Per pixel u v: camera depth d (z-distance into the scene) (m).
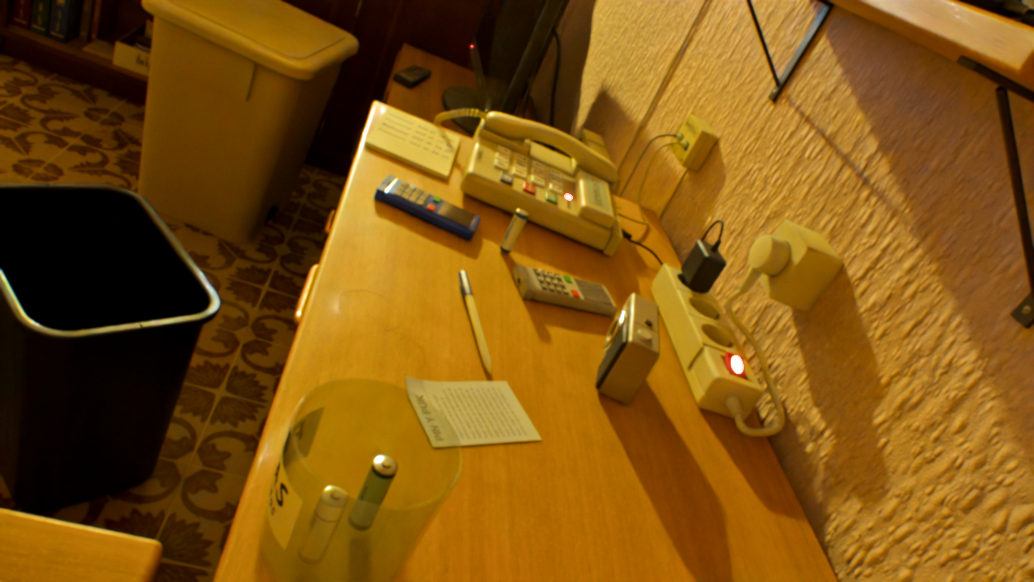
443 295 0.678
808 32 0.916
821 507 0.652
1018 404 0.510
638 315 0.670
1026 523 0.480
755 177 0.935
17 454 1.059
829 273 0.730
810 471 0.679
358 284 0.634
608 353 0.663
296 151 1.973
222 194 1.846
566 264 0.845
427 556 0.434
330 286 0.614
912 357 0.610
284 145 1.828
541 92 2.302
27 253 1.185
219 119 1.743
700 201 1.056
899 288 0.647
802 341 0.748
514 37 1.631
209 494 1.286
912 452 0.580
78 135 2.020
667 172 1.198
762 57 1.018
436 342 0.613
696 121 1.088
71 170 1.878
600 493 0.545
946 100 0.666
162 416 1.155
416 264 0.702
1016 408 0.511
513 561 0.458
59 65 2.229
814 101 0.864
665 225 1.141
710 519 0.576
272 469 0.438
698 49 1.238
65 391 0.994
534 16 1.508
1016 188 0.465
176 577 1.143
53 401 0.996
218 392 1.484
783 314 0.791
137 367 1.050
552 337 0.699
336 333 0.567
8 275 1.185
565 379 0.650
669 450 0.629
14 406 1.028
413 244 0.732
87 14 2.254
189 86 1.709
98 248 1.263
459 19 2.222
